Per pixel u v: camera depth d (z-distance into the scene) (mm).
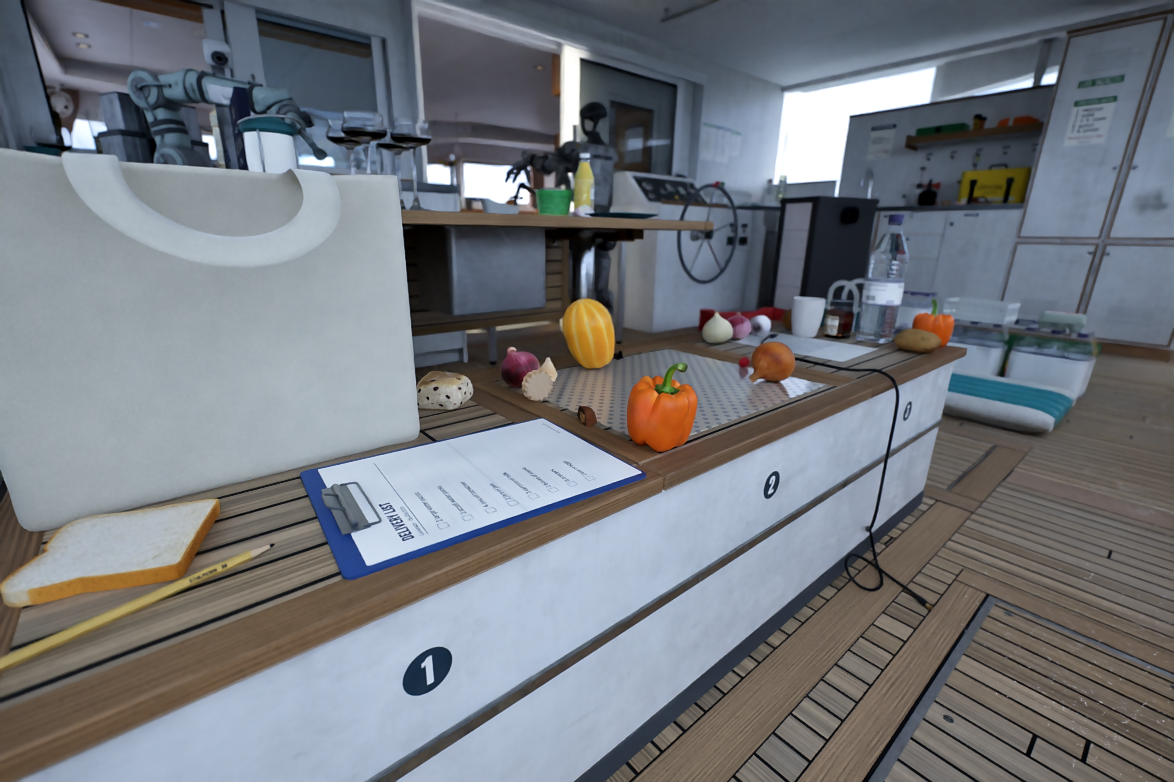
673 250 3705
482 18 2983
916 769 703
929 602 1025
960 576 1105
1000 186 3703
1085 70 3141
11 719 281
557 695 576
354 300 583
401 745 451
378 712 427
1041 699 812
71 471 459
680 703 767
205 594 380
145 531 435
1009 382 2293
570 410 782
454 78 4677
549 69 4369
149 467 495
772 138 5197
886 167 4506
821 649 905
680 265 3792
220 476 532
